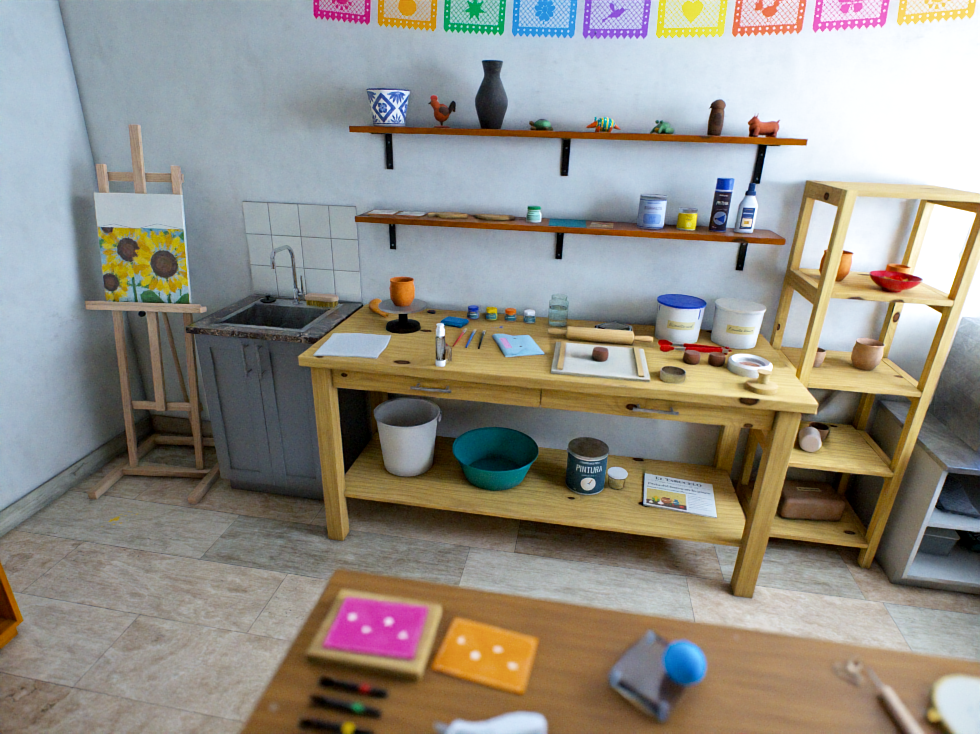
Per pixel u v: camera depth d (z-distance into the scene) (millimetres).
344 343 2239
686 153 2286
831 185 2009
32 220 2461
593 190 2399
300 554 2380
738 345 2294
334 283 2755
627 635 1056
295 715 897
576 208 2438
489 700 929
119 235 2599
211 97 2526
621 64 2208
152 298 2658
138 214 2576
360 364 2083
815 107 2151
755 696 946
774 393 1904
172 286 2643
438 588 1152
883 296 1972
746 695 947
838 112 2144
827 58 2086
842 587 2277
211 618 2061
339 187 2580
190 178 2686
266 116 2516
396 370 2067
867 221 2265
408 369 2057
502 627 1066
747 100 2181
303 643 1022
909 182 2189
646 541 2509
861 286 2091
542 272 2567
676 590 2244
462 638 1036
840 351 2447
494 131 2173
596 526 2258
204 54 2461
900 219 2242
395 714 903
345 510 2453
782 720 907
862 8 2013
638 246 2454
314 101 2457
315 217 2646
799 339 2484
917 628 2093
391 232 2611
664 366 2025
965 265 1897
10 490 2470
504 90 2204
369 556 2380
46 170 2504
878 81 2086
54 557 2324
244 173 2631
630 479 2560
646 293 2523
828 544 2516
